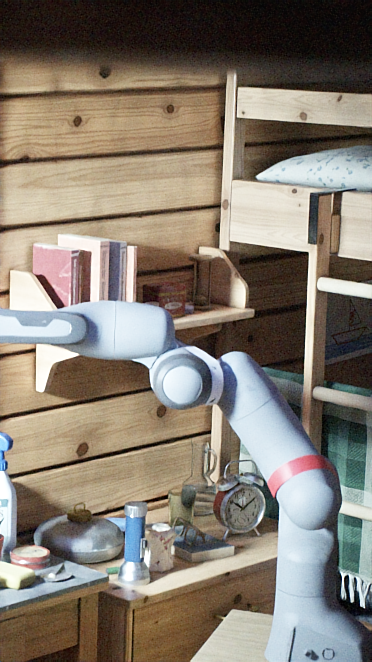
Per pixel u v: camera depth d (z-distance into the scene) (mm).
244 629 3485
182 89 4048
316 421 3966
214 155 4135
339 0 636
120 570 3682
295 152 4330
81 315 3170
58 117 3781
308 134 4351
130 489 4145
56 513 3991
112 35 722
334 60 640
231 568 3783
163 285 3966
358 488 3958
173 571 3757
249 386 3196
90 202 3890
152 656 3677
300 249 3992
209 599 3771
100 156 3909
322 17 642
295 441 3204
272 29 659
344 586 4173
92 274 3746
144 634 3648
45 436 3924
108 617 3646
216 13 679
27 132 3729
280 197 4015
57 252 3721
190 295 4166
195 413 4253
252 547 3929
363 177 3967
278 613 3303
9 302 3781
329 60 642
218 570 3768
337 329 4565
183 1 691
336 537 3293
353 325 4607
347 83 4445
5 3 768
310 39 647
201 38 686
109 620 3645
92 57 734
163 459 4204
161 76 3971
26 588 3396
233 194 4120
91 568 3769
